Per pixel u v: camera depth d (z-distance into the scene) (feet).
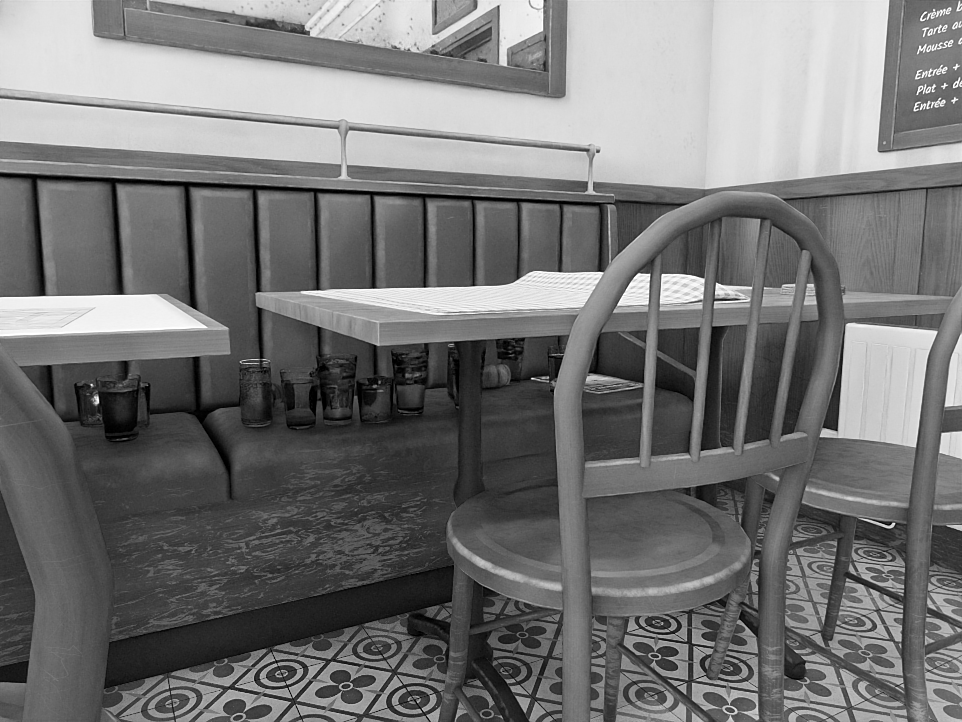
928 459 3.252
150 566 4.359
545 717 4.183
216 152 5.854
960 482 3.801
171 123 5.670
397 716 4.185
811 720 4.169
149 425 4.990
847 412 6.675
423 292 4.425
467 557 2.869
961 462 4.175
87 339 2.172
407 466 4.985
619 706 4.289
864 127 6.692
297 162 6.100
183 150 5.735
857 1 6.678
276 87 6.016
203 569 4.513
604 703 4.122
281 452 4.577
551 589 2.601
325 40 6.037
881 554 6.511
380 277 6.259
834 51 6.912
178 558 4.432
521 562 2.778
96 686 0.949
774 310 3.631
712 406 5.051
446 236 6.480
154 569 4.372
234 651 4.791
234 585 4.620
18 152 5.148
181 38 5.516
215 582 4.560
